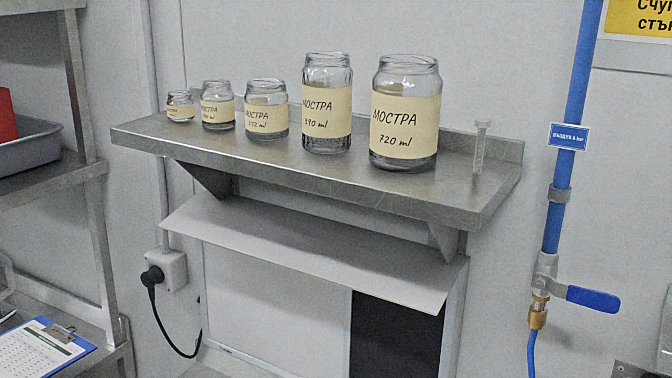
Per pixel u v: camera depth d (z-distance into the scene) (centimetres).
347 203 101.3
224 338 121.2
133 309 142.8
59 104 131.1
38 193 114.8
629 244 80.4
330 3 90.6
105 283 135.5
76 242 145.4
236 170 84.2
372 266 91.2
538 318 84.9
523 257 88.6
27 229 154.6
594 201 80.8
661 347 68.4
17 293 162.3
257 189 110.4
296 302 107.7
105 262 134.1
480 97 83.9
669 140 73.8
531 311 85.3
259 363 117.8
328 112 81.8
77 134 122.6
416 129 75.7
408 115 74.8
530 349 88.0
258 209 107.2
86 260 145.8
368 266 91.3
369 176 77.3
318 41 93.8
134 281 138.9
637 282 81.5
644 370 84.7
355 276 89.8
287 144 88.6
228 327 119.4
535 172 83.5
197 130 94.2
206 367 133.0
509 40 79.4
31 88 134.2
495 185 75.3
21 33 129.6
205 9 102.7
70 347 141.0
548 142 76.0
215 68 105.9
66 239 147.1
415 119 75.1
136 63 115.2
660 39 70.5
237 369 128.1
